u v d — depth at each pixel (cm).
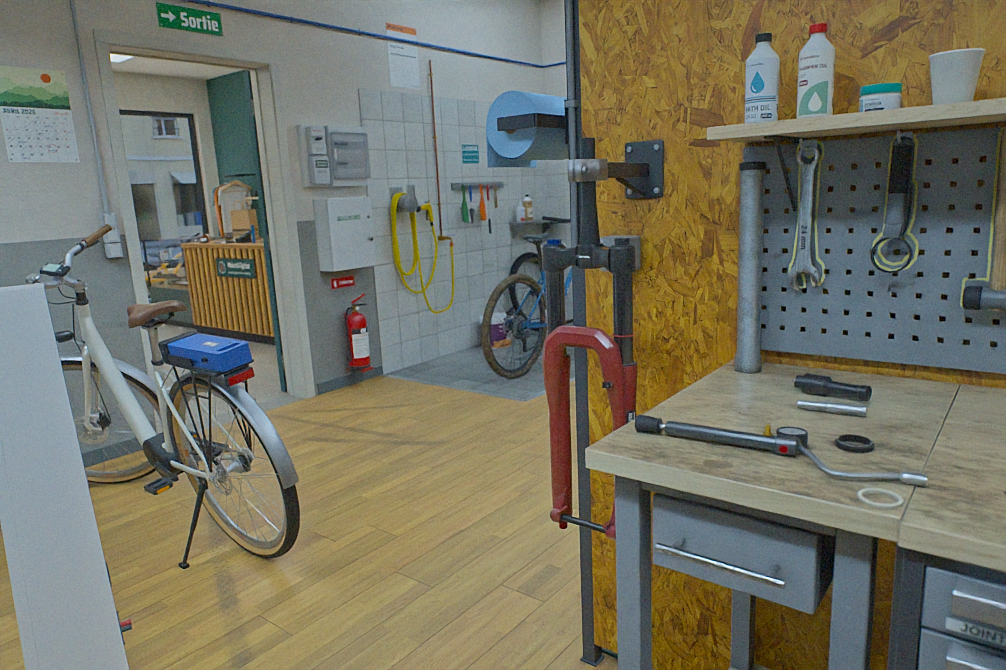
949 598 73.2
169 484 253.4
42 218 325.2
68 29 326.8
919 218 118.2
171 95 924.5
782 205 131.7
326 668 190.4
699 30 136.8
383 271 494.8
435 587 227.1
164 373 255.1
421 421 395.1
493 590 224.0
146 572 245.5
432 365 524.1
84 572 168.9
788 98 129.1
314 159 429.6
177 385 250.9
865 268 124.9
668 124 144.3
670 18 139.9
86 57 333.8
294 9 420.5
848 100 123.0
